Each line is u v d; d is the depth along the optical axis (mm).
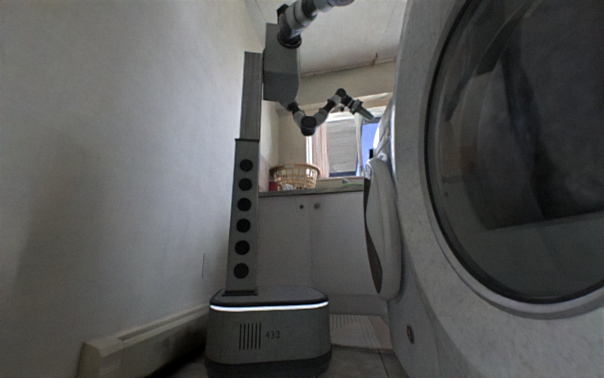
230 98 1520
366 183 1137
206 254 1136
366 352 974
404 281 746
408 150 536
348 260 1627
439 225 444
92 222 630
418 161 510
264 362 692
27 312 491
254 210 946
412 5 394
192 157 1082
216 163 1293
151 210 829
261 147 2082
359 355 945
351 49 2315
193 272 1037
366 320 1426
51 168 548
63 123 577
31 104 519
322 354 738
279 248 1761
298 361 703
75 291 580
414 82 471
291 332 724
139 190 784
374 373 801
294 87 1203
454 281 367
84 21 642
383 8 1931
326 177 2455
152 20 890
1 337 452
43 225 526
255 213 943
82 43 634
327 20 2028
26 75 513
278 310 735
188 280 1001
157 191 862
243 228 920
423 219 486
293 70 1112
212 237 1207
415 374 656
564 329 186
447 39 369
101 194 659
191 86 1109
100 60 680
